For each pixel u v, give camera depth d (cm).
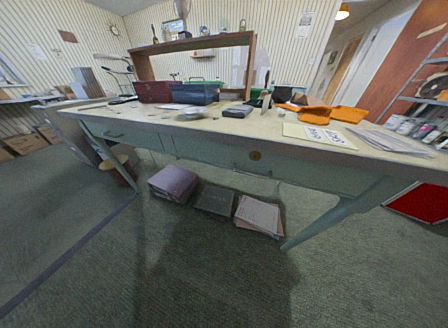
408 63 121.9
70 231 67.7
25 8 136.5
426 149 18.8
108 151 66.7
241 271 56.0
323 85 369.9
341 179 24.4
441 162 15.1
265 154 27.7
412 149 17.7
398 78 131.7
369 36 203.2
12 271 49.1
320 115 33.7
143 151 154.7
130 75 288.4
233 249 64.2
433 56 100.4
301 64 196.5
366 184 23.0
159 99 56.3
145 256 60.1
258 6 170.7
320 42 171.4
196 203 82.2
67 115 46.0
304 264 57.7
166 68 285.6
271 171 29.8
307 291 49.1
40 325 37.4
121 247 62.9
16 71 142.0
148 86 53.3
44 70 165.3
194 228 73.6
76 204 84.4
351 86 256.0
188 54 249.4
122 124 34.5
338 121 32.9
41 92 156.7
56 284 47.2
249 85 64.3
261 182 108.9
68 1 166.9
